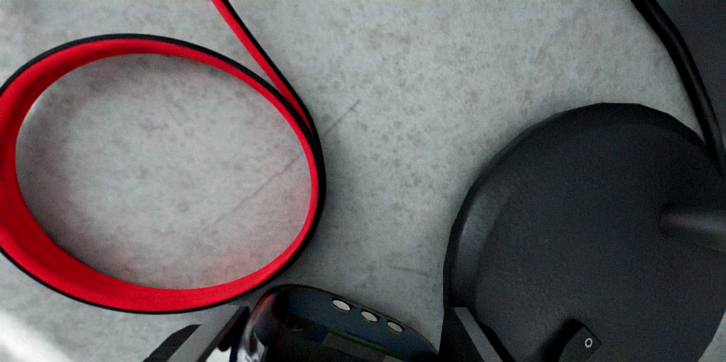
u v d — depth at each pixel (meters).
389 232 0.142
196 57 0.105
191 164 0.118
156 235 0.118
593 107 0.144
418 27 0.134
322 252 0.135
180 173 0.118
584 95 0.161
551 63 0.154
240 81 0.119
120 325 0.119
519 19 0.146
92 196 0.112
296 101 0.120
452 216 0.149
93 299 0.105
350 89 0.130
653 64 0.170
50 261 0.105
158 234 0.119
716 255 0.170
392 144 0.137
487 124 0.148
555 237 0.140
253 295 0.130
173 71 0.114
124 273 0.117
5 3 0.101
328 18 0.124
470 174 0.149
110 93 0.110
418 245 0.147
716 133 0.179
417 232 0.146
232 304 0.128
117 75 0.110
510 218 0.133
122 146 0.113
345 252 0.138
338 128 0.130
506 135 0.152
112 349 0.119
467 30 0.140
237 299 0.117
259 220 0.127
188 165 0.118
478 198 0.134
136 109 0.112
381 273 0.143
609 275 0.151
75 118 0.108
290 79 0.123
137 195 0.115
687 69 0.168
